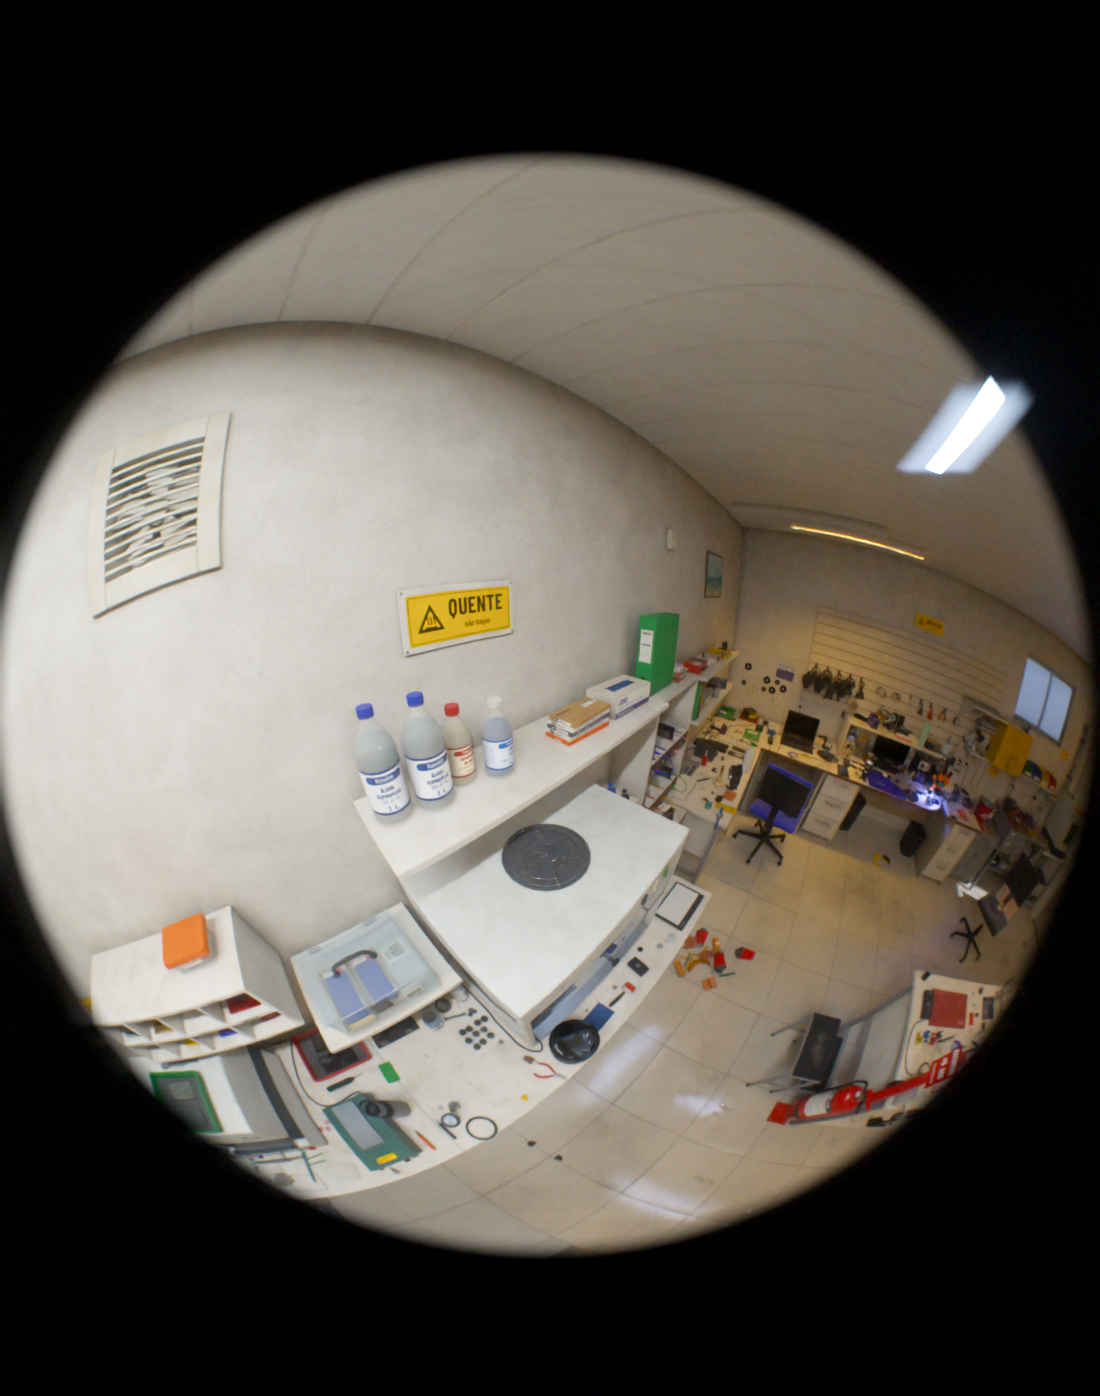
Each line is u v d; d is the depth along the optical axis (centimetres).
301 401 28.0
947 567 92.7
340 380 30.6
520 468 68.8
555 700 105.8
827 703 238.3
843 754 215.2
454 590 67.3
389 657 61.6
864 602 185.4
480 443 58.5
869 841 194.0
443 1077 50.2
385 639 59.9
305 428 31.7
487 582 73.0
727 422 71.6
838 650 217.7
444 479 56.6
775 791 190.5
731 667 309.5
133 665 21.4
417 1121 31.2
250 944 37.4
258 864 45.8
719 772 216.8
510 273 18.9
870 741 202.8
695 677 152.8
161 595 23.4
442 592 65.2
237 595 35.3
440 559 63.2
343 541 47.0
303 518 39.7
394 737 67.3
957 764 124.5
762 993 111.0
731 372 42.7
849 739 210.4
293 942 52.6
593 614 108.0
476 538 67.7
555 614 94.4
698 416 73.3
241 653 38.7
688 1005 118.8
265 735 45.2
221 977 22.8
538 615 89.5
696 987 129.0
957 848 92.3
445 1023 70.6
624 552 111.8
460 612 70.1
